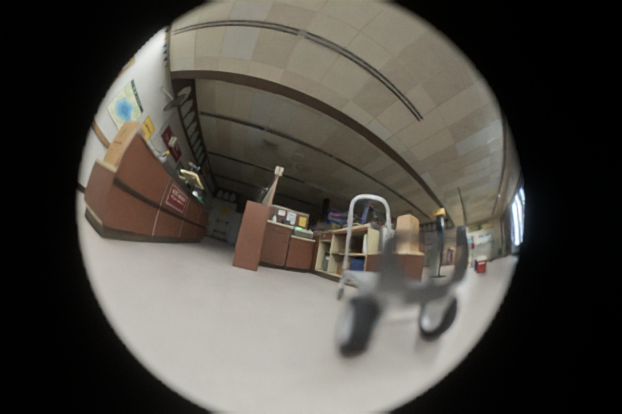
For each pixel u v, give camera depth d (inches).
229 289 32.75
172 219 55.98
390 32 19.11
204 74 56.91
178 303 14.26
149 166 28.48
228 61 51.54
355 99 75.20
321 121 138.12
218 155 220.67
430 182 129.99
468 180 89.38
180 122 103.11
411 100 57.38
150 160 28.05
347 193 290.10
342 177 237.96
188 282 25.05
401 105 65.18
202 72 54.54
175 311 11.64
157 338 4.15
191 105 105.99
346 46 39.45
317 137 163.07
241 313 21.33
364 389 3.91
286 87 75.53
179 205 61.92
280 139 176.82
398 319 21.38
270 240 101.44
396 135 92.37
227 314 18.95
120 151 13.89
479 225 156.29
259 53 49.15
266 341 14.14
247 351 10.52
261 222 79.23
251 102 121.68
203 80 84.43
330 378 6.91
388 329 17.69
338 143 165.31
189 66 44.74
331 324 22.94
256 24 26.33
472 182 86.96
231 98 114.71
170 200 50.50
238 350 10.13
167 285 17.56
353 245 101.33
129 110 24.79
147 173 28.38
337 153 183.87
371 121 88.76
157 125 67.55
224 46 38.63
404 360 6.66
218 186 381.82
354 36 31.23
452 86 25.73
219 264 60.80
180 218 65.59
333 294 49.83
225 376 4.74
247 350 10.74
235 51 44.78
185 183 66.87
